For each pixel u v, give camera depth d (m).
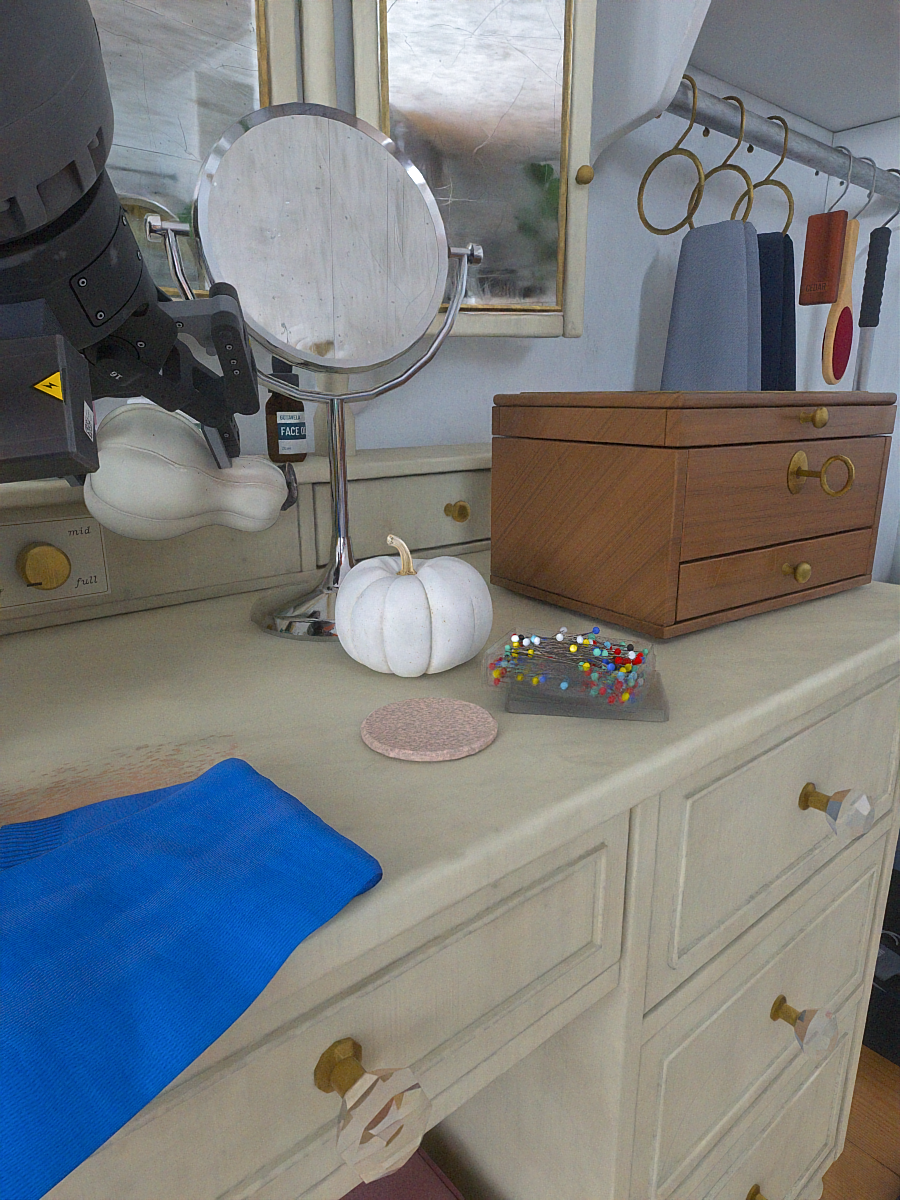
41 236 0.249
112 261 0.273
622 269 0.916
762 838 0.408
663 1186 0.411
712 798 0.362
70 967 0.175
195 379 0.368
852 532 0.501
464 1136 0.476
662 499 0.395
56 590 0.448
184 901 0.196
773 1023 0.477
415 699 0.331
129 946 0.182
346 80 0.647
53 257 0.252
